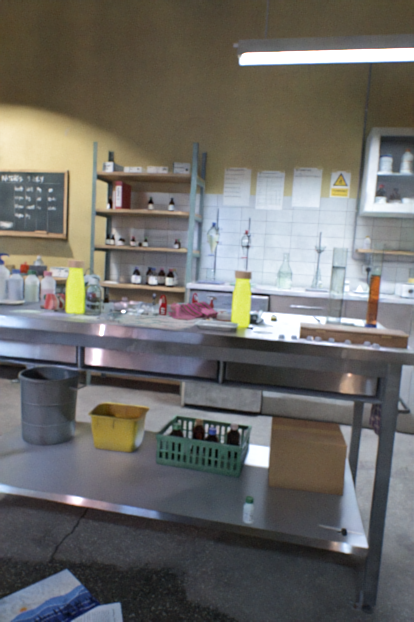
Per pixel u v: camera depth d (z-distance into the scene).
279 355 1.454
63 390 2.062
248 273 1.596
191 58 3.654
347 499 1.750
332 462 1.764
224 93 3.632
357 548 1.465
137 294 3.969
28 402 2.048
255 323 1.716
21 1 3.890
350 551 1.470
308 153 3.553
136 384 3.917
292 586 1.586
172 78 3.703
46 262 4.112
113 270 3.990
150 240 3.891
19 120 4.014
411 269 3.494
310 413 3.279
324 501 1.725
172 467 1.928
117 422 2.018
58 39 3.861
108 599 1.477
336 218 3.564
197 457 2.019
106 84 3.819
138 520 1.922
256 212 3.684
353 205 3.528
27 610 1.413
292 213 3.628
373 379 1.437
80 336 1.588
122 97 3.804
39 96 3.952
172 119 3.739
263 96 3.574
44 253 4.106
